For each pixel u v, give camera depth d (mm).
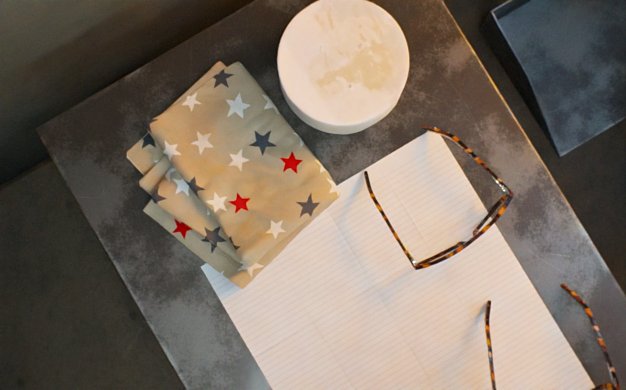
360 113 1302
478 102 1373
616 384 1298
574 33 1907
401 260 1355
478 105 1373
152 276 1355
